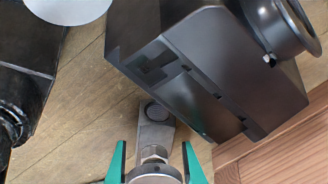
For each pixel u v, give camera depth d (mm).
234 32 184
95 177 331
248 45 188
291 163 258
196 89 201
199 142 306
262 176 268
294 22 182
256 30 194
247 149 287
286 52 197
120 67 206
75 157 314
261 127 220
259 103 210
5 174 223
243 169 281
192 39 184
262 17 190
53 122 290
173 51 186
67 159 316
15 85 188
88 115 286
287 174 256
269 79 201
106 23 219
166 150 278
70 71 261
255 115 214
